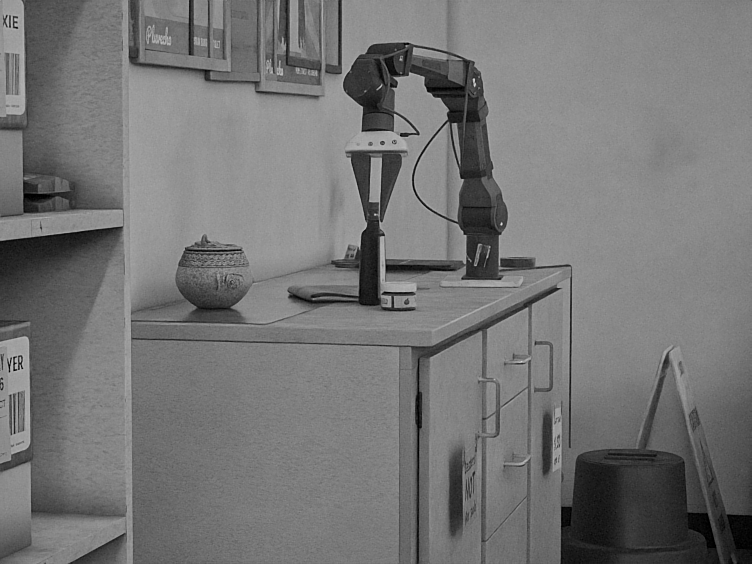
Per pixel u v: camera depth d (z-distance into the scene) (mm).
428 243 5449
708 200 5520
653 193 5556
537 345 3940
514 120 5637
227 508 2965
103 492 2071
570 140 5602
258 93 3846
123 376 2056
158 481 2988
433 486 2955
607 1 5547
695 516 5591
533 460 3918
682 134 5524
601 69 5565
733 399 5545
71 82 2045
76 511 2080
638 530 4631
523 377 3774
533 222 5645
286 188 4052
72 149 2051
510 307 3729
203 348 2955
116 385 2059
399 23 5044
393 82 3387
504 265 4276
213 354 2952
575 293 5631
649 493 4633
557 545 4277
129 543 2076
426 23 5367
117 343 2055
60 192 2058
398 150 3332
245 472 2953
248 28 3757
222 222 3639
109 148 2041
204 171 3531
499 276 3774
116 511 2069
